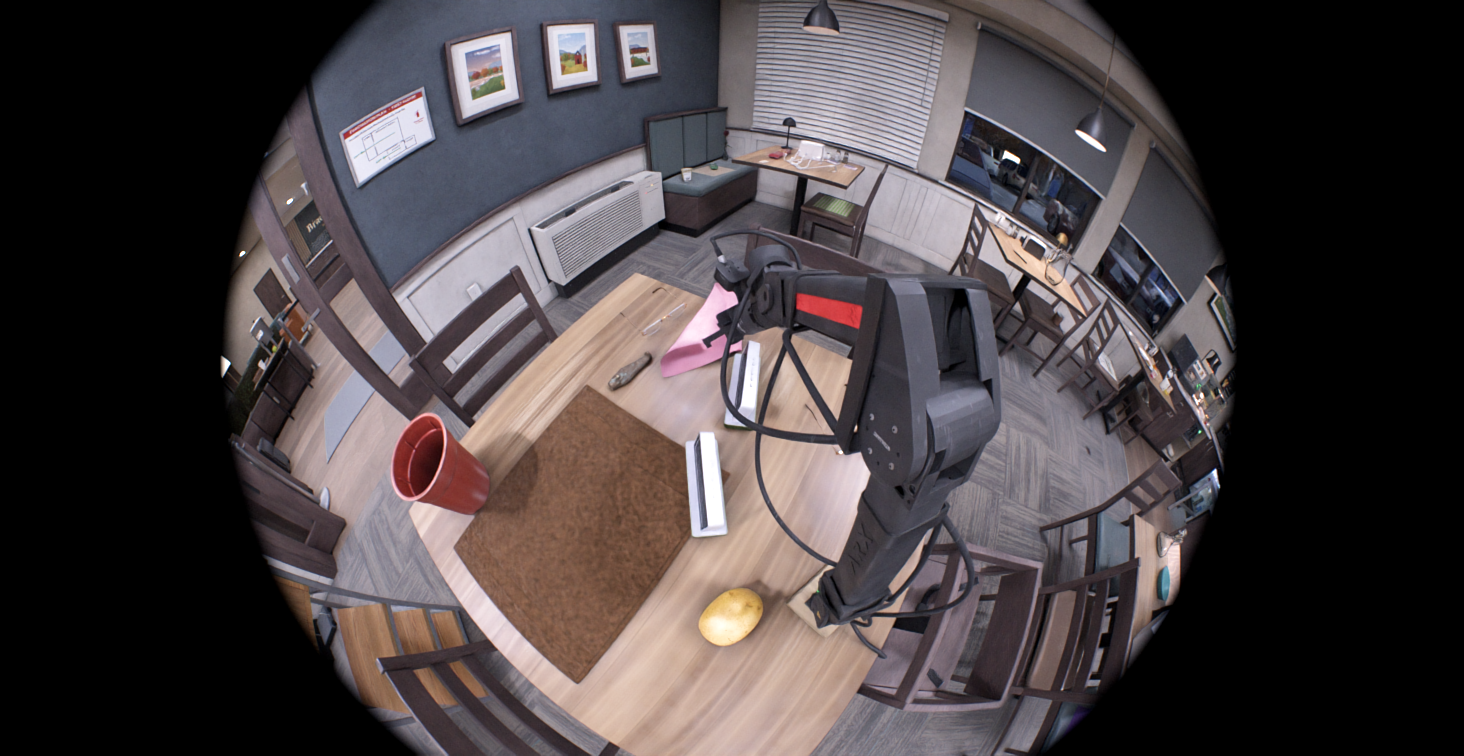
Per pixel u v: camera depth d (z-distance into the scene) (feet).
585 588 1.127
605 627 1.003
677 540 1.345
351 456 2.988
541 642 0.868
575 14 2.525
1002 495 3.478
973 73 3.292
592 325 2.296
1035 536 2.828
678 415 1.826
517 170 3.977
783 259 1.338
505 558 1.139
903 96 4.874
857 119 6.052
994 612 1.149
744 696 0.805
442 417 4.144
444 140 2.386
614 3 2.851
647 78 5.044
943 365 0.534
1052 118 2.619
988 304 0.461
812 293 0.851
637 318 2.350
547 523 1.322
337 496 2.223
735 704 0.771
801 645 0.992
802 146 5.887
